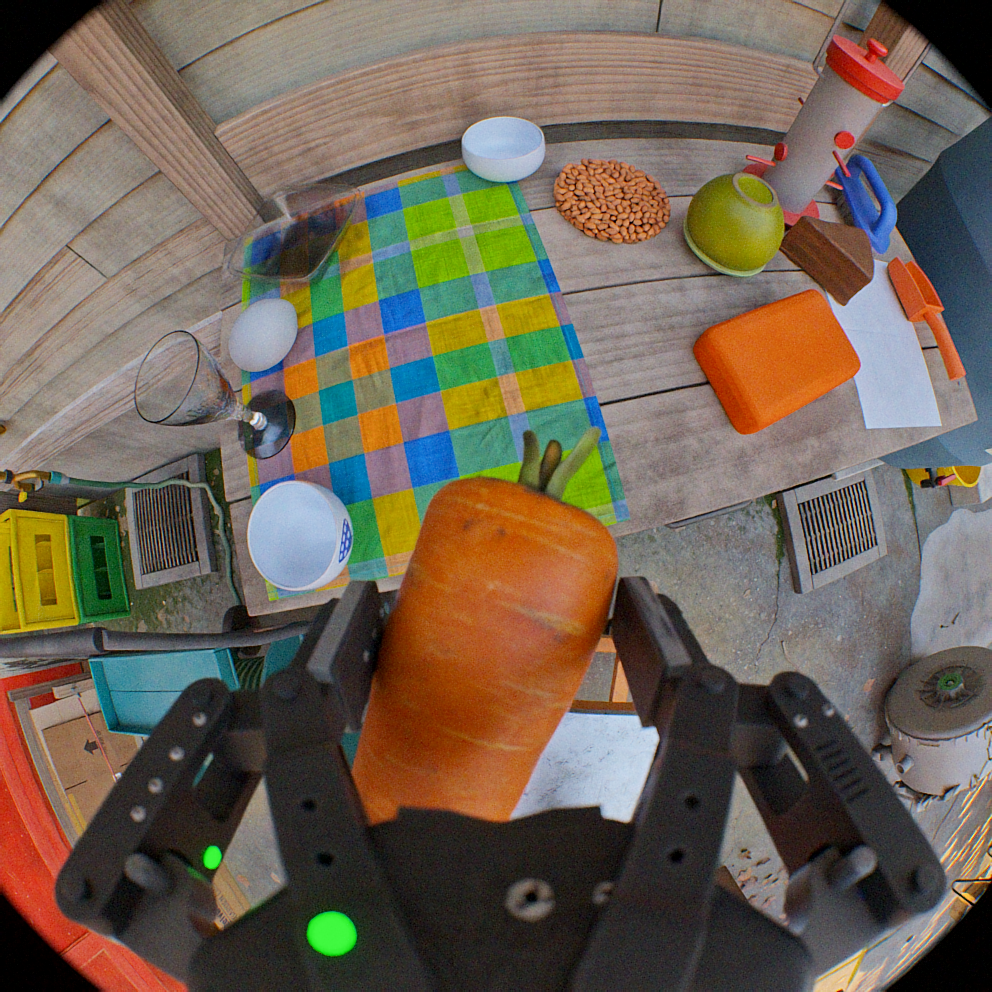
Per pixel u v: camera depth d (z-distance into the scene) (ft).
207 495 4.150
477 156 1.112
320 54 0.882
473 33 0.938
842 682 3.453
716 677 0.229
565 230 1.245
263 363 1.138
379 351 1.233
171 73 0.599
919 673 3.046
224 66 0.769
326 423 1.220
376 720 0.316
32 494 3.379
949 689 2.407
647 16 0.853
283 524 1.148
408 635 0.324
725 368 1.023
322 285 1.279
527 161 1.123
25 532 2.670
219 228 1.271
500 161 1.109
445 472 1.178
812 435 1.118
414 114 1.142
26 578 2.575
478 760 0.290
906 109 0.925
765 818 0.188
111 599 3.806
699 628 3.680
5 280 0.983
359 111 1.062
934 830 2.824
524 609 0.306
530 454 0.411
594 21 0.901
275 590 1.177
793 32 0.751
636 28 0.919
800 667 3.533
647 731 1.524
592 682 3.701
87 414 2.450
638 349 1.184
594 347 1.193
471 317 1.224
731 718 0.202
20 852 1.530
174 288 1.806
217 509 4.057
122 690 1.769
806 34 0.734
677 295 1.195
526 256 1.237
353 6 0.721
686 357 1.172
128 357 2.173
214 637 1.608
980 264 0.831
